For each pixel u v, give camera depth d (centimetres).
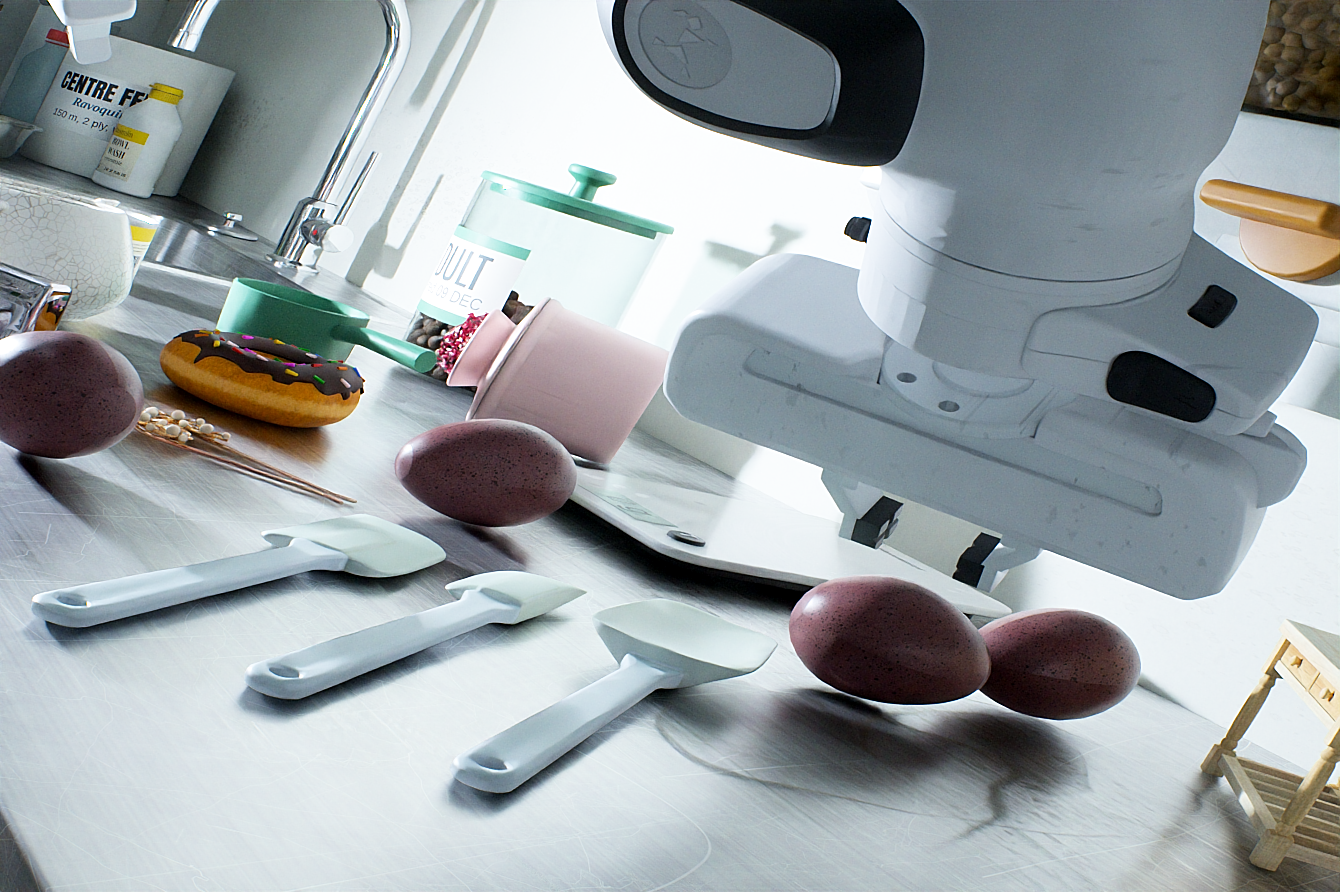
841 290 61.0
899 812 58.2
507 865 43.6
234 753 45.2
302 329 103.1
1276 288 54.8
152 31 261.5
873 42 46.8
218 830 40.1
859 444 62.0
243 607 58.3
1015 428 57.3
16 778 39.3
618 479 98.6
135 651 50.5
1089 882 56.5
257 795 43.0
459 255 124.8
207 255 179.8
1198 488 56.0
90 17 86.6
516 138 164.2
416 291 170.1
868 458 62.3
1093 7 43.7
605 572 81.3
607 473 99.5
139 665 49.5
